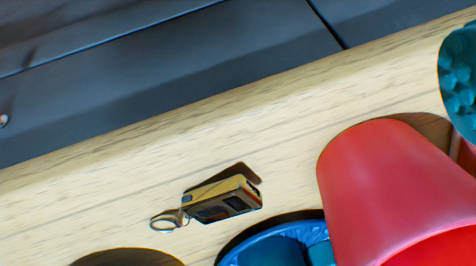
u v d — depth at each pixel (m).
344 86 0.243
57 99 0.327
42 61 0.384
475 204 0.194
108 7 0.453
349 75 0.241
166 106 0.283
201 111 0.252
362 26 0.292
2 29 0.488
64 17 0.465
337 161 0.255
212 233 0.314
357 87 0.246
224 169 0.268
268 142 0.261
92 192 0.256
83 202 0.260
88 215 0.269
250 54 0.303
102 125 0.287
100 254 0.301
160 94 0.296
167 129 0.248
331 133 0.268
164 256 0.321
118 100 0.304
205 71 0.302
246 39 0.319
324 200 0.259
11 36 0.465
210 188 0.260
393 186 0.213
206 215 0.272
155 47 0.347
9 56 0.411
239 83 0.281
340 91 0.245
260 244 0.315
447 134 0.296
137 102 0.296
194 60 0.316
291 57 0.287
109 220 0.277
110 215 0.274
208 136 0.246
